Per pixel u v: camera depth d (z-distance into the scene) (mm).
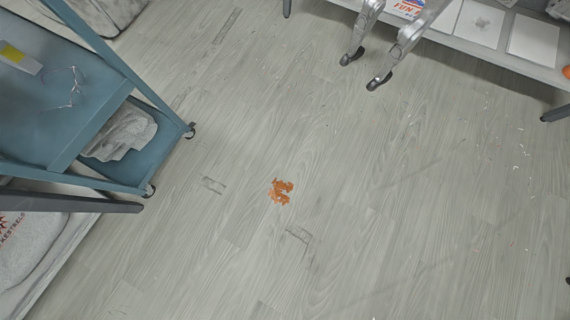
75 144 572
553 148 1128
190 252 975
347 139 1142
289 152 1120
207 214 1025
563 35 1103
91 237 993
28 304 742
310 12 1414
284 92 1229
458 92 1231
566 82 1017
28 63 611
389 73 1238
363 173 1087
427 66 1285
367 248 981
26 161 555
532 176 1083
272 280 941
